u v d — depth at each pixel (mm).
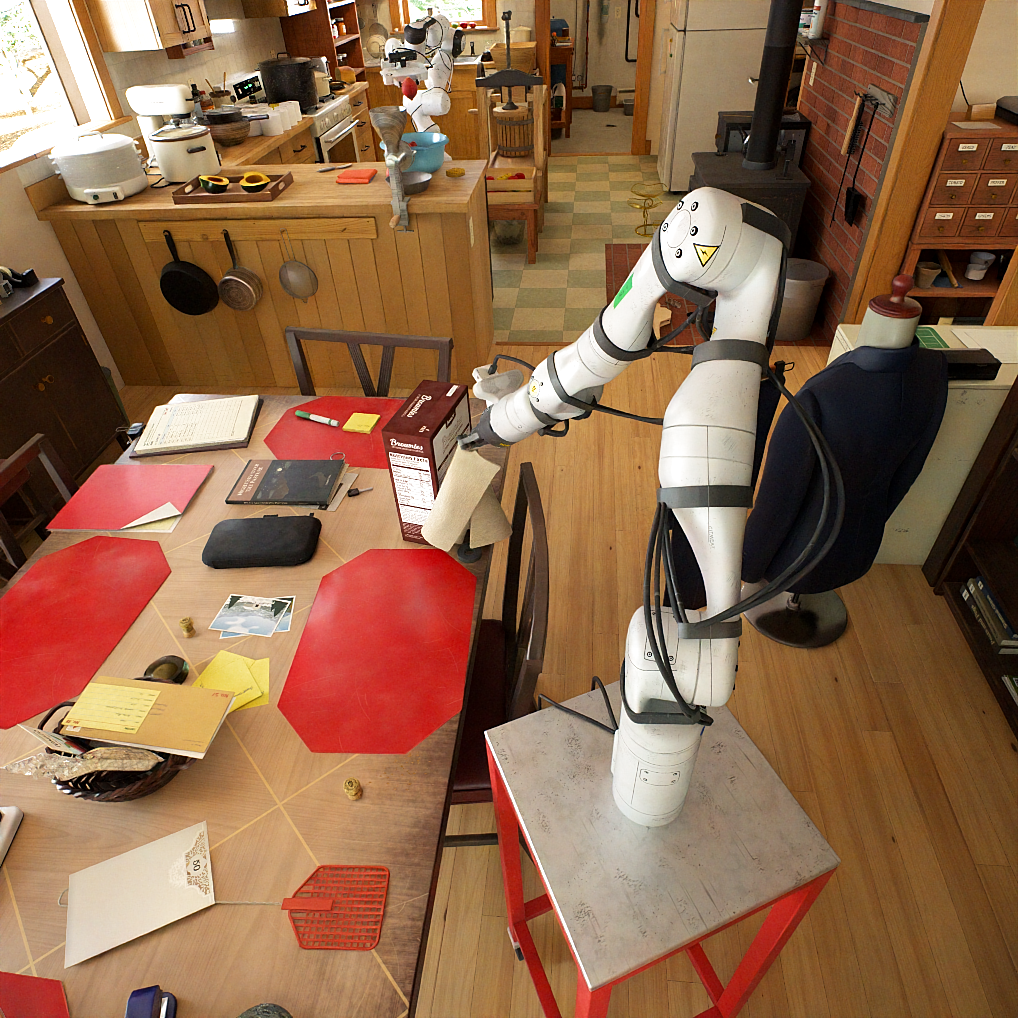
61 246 3077
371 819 981
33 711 1142
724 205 632
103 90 3294
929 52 2608
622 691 702
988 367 1897
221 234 2893
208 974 837
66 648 1245
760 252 654
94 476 1649
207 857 945
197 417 1813
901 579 2292
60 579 1385
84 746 1035
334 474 1600
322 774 1038
